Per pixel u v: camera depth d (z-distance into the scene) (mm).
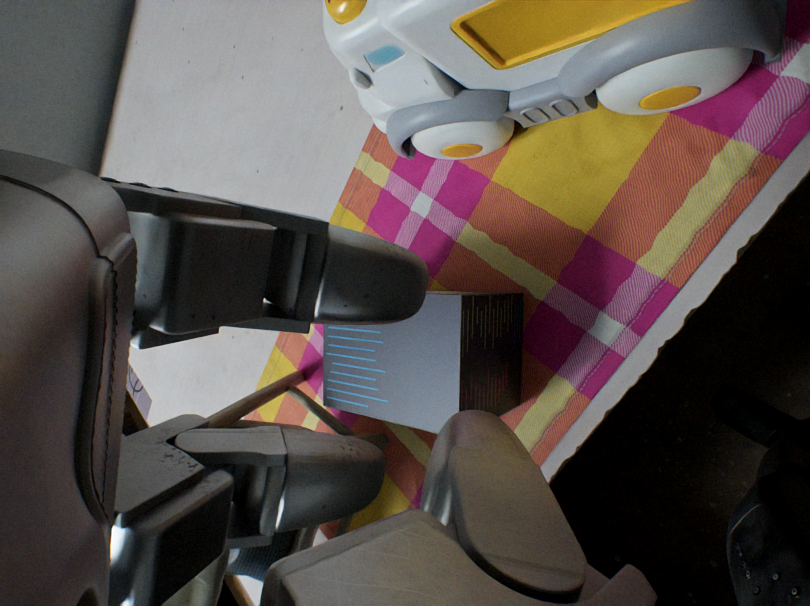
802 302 834
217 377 464
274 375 406
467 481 62
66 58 544
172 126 499
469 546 50
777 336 874
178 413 515
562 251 250
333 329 252
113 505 61
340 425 324
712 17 148
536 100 207
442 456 76
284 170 389
